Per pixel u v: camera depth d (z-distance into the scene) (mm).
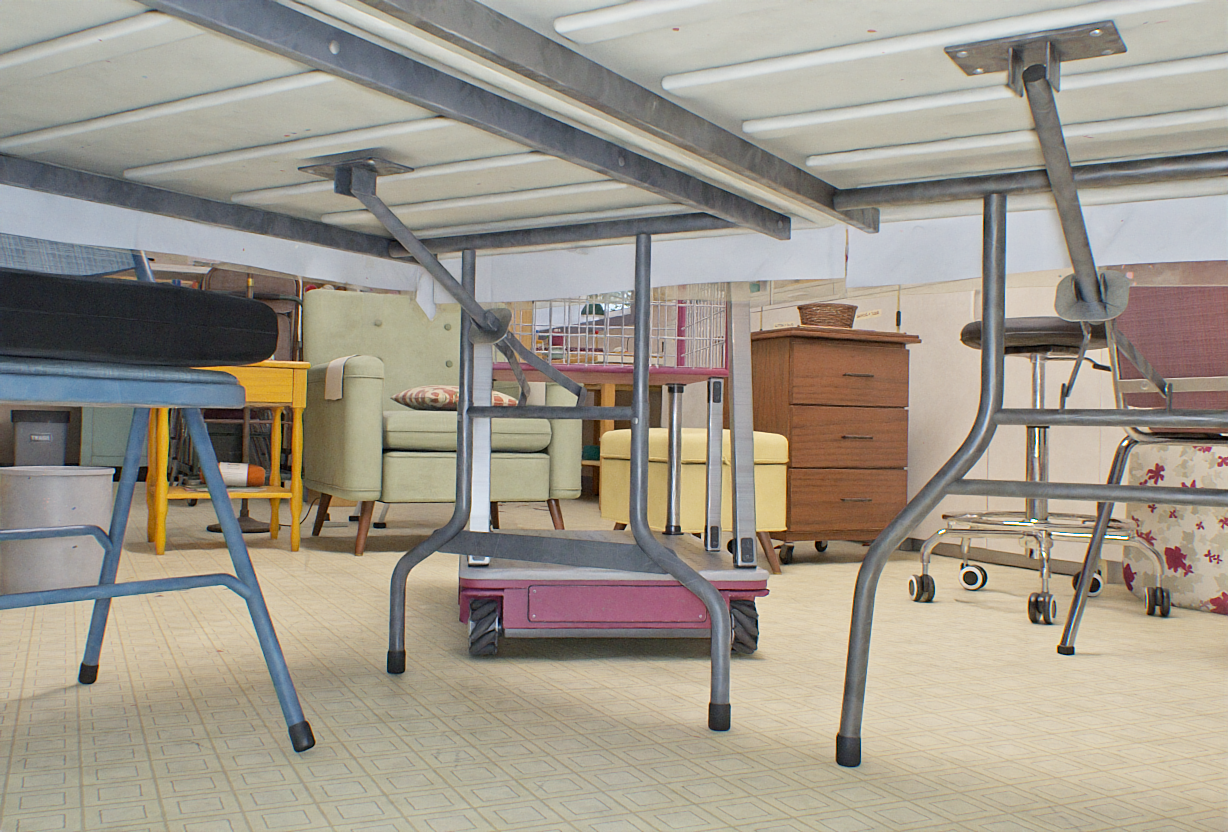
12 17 889
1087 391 3164
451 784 1248
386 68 904
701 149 1086
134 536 3843
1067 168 947
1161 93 1025
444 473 3479
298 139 1253
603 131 1113
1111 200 1388
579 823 1133
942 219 1544
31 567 2465
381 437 3415
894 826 1142
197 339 1318
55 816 1123
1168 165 1174
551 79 877
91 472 2518
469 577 1906
